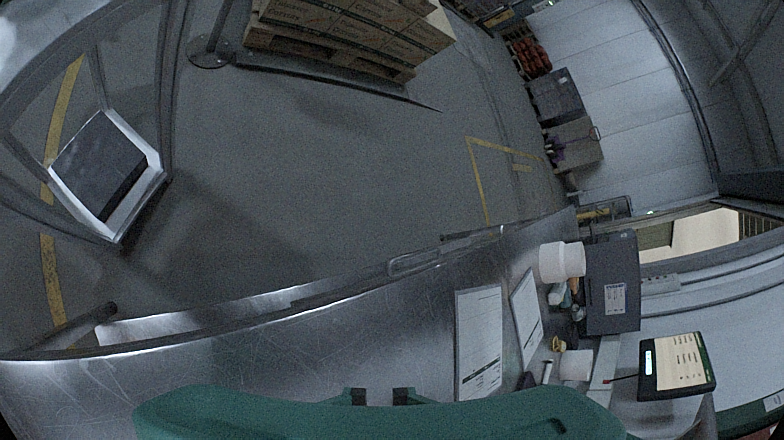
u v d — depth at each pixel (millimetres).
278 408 93
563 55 5349
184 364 145
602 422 57
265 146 1160
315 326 234
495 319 446
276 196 1156
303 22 1117
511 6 3921
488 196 2543
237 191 1034
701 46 2489
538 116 5111
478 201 2379
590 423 60
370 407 105
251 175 1091
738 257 757
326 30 1226
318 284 975
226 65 1061
